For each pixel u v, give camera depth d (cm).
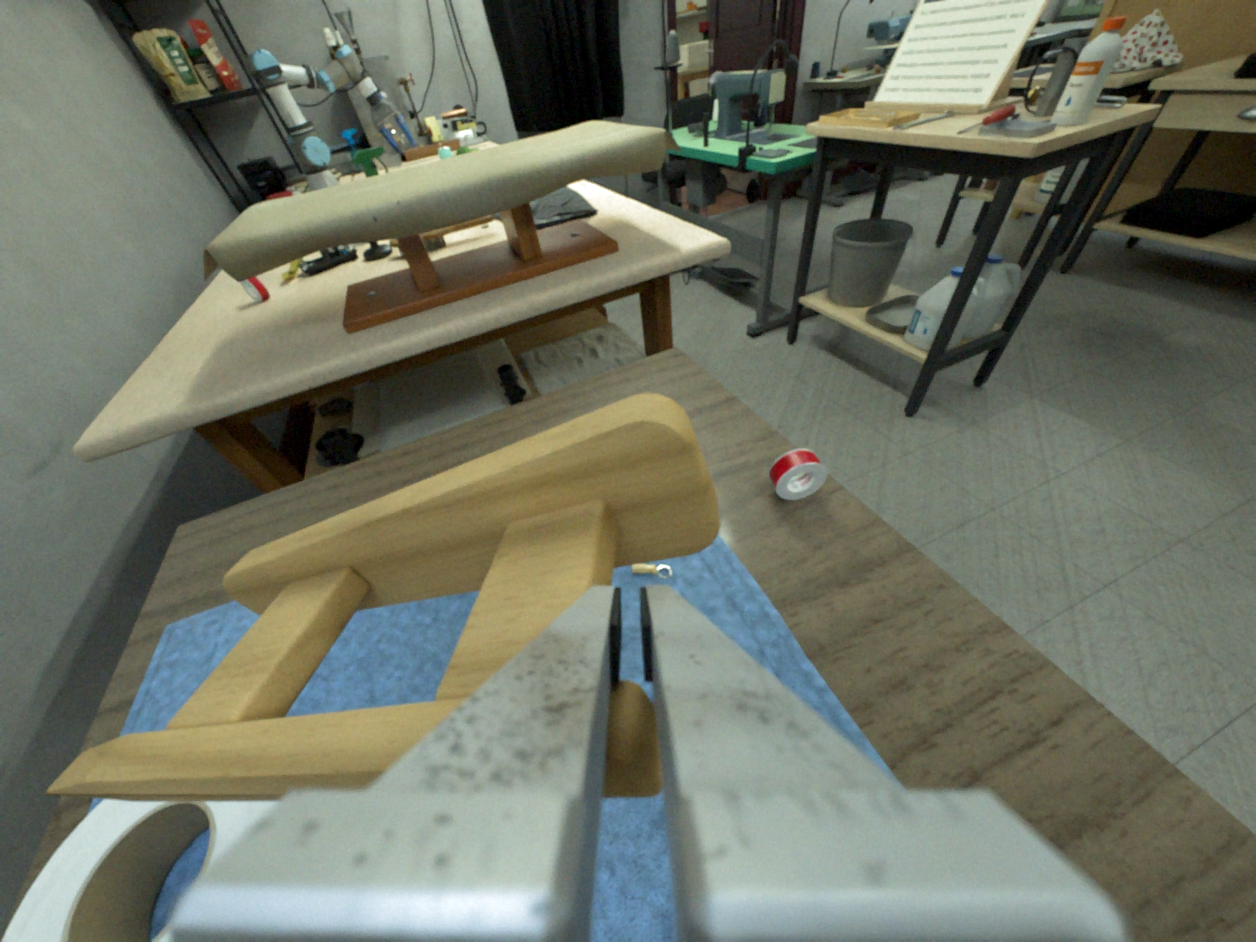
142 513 107.6
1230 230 181.0
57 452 93.2
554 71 222.0
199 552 53.1
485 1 227.9
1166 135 209.6
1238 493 123.4
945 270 242.1
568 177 68.7
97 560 92.5
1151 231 190.2
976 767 28.0
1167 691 93.8
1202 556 112.7
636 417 14.4
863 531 41.5
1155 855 24.1
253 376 67.8
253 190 226.4
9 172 108.0
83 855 26.8
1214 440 137.2
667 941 24.3
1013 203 221.2
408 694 36.5
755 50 324.8
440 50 239.0
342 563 20.9
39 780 69.8
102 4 172.4
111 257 131.1
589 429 15.2
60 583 84.0
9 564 77.3
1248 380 152.8
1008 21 121.7
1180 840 24.3
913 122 129.0
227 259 58.6
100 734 38.4
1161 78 169.8
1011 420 156.1
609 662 9.4
